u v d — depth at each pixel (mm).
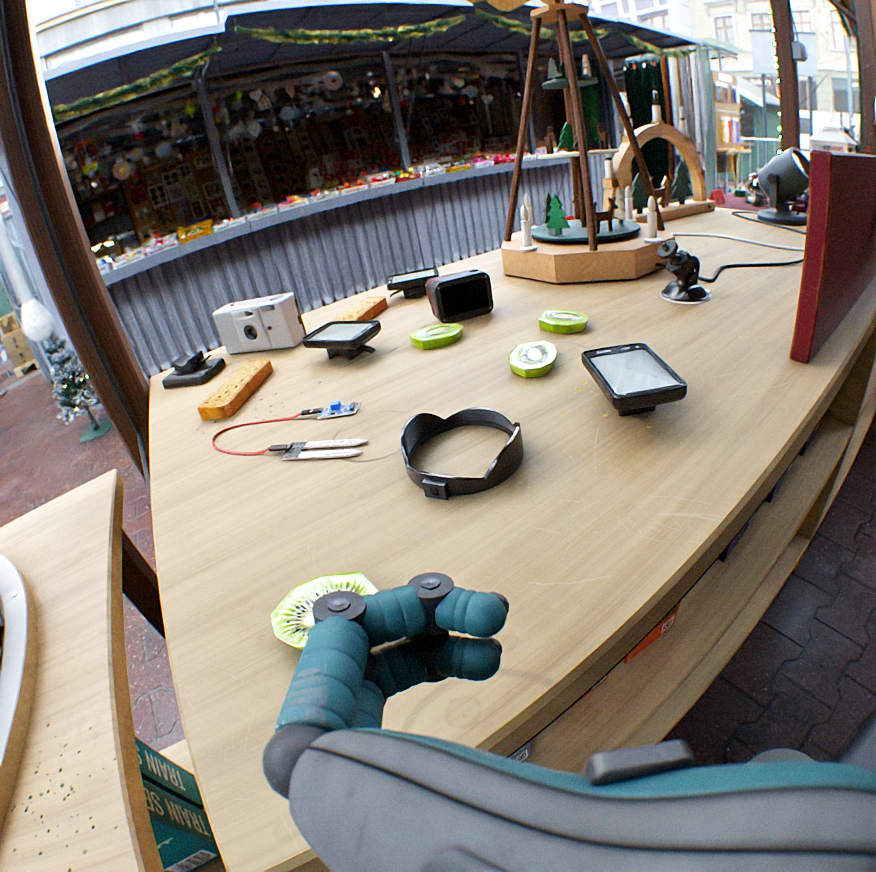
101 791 195
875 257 431
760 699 758
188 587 226
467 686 161
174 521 280
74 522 466
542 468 267
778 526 610
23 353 4963
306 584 205
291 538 251
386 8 2165
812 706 698
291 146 5085
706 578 572
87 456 2344
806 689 735
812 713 685
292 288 3589
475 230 4357
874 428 1366
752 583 542
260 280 3407
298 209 3114
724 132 4512
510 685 158
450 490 259
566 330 427
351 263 3791
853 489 1163
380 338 505
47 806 176
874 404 1295
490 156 4208
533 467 270
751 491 217
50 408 3358
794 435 245
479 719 148
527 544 219
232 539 257
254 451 342
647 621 181
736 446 248
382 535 242
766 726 704
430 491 258
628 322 431
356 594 109
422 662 108
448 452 298
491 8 2512
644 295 492
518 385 358
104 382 482
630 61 4948
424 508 256
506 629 180
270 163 4982
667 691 452
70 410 2427
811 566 995
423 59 3512
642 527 213
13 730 212
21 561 411
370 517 256
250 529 262
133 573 523
